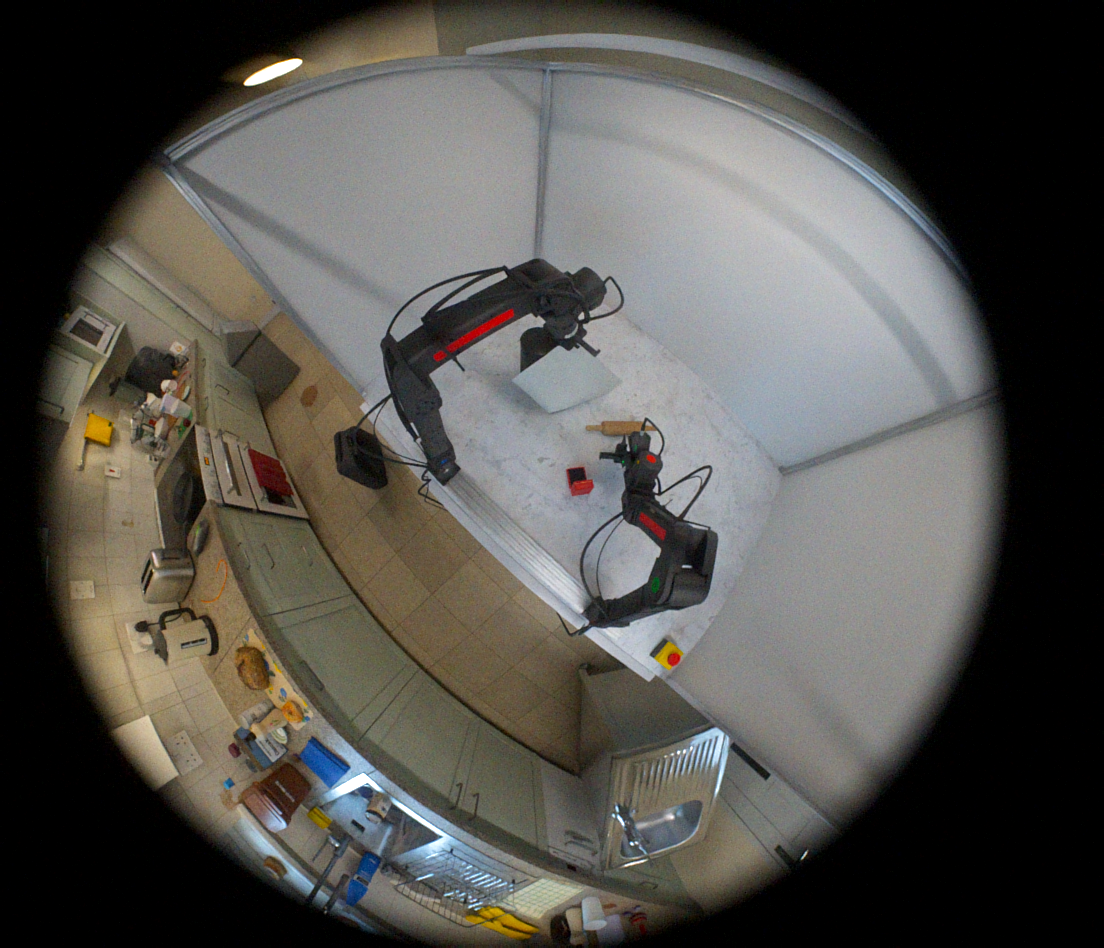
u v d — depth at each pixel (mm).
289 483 1455
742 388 717
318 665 686
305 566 1100
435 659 1323
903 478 232
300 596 902
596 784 637
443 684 1276
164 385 760
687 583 304
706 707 383
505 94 256
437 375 837
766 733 218
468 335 319
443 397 815
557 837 476
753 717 268
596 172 459
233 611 549
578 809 691
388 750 565
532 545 689
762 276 398
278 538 1039
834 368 378
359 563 1466
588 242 724
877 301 193
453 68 162
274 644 554
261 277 291
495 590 1450
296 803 276
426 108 222
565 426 791
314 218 294
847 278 223
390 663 1069
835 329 318
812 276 290
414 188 390
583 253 782
